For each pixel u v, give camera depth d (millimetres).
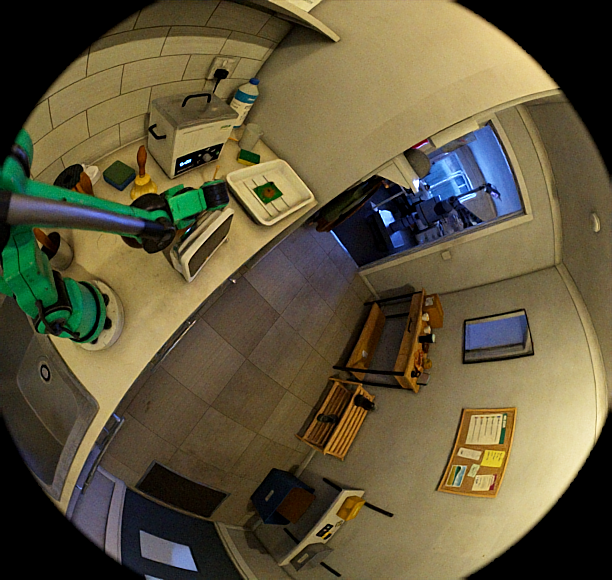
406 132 369
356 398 1303
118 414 622
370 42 165
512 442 356
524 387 521
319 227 1545
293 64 310
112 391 221
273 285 1555
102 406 190
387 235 2577
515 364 683
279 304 1553
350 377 1878
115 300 244
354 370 1525
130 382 256
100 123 129
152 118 224
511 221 829
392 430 1106
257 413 1227
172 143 271
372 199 3168
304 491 963
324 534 497
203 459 871
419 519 376
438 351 1354
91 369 199
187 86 254
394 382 1465
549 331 519
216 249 440
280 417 1326
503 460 318
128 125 222
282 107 470
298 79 359
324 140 520
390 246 2603
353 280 2216
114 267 277
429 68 163
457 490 395
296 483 970
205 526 517
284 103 454
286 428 1327
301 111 462
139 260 320
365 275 2271
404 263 1841
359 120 411
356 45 191
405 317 1990
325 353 1739
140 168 254
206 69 229
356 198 733
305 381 1543
